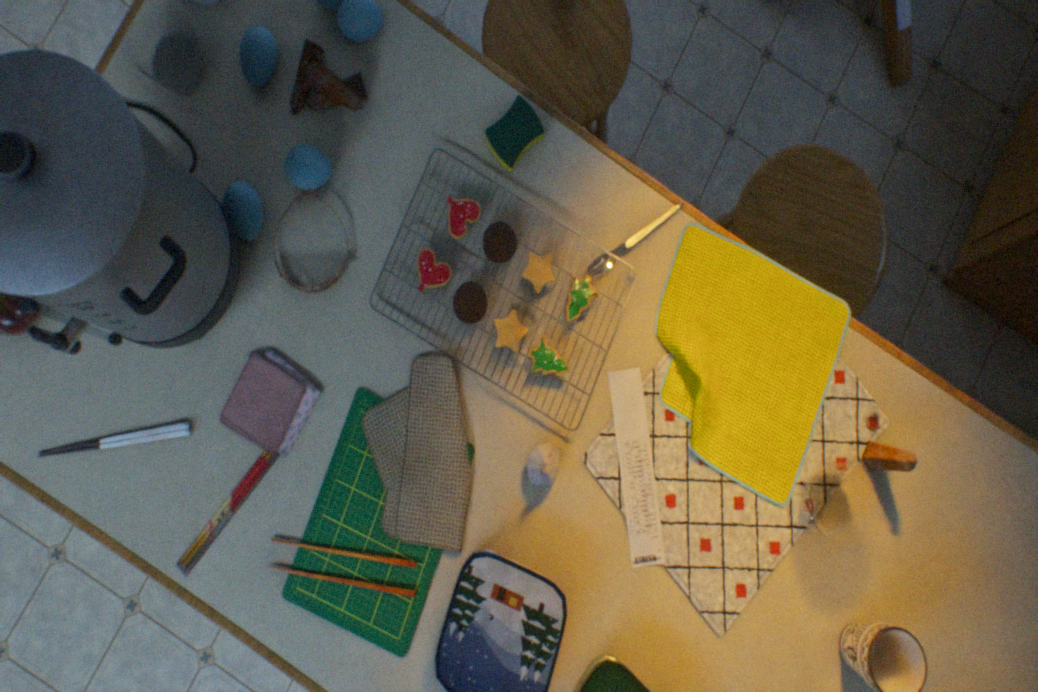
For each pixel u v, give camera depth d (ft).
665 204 4.397
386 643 4.046
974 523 4.279
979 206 7.408
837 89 7.737
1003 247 6.633
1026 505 4.304
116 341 3.669
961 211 7.656
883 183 7.652
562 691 4.073
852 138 7.689
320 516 4.101
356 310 4.242
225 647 6.878
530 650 3.863
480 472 4.177
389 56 4.412
